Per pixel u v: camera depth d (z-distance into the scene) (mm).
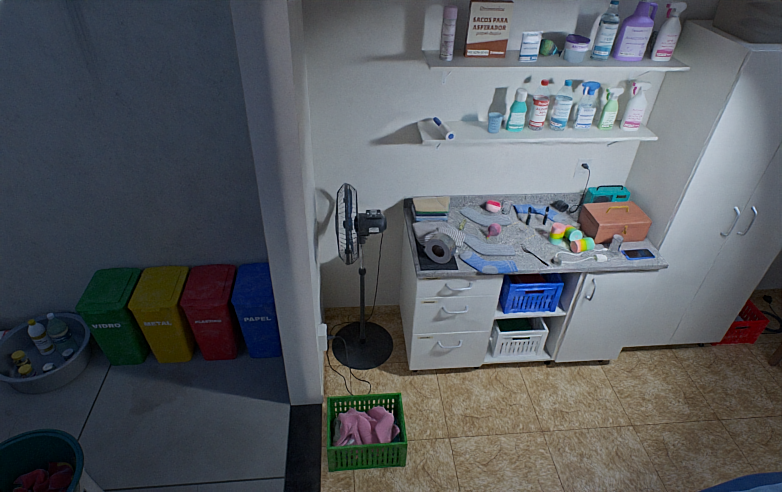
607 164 2884
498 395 2960
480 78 2499
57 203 2712
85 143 2518
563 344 2941
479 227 2775
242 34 1613
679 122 2472
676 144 2500
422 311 2660
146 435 2689
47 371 2855
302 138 2034
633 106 2515
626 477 2588
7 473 1976
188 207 2804
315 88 2454
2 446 1950
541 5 2311
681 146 2463
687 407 2936
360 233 2613
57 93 2354
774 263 3521
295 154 1894
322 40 2318
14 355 2921
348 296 3343
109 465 2553
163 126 2501
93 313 2698
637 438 2767
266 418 2792
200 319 2843
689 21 2379
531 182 2913
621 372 3123
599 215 2668
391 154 2716
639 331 3073
